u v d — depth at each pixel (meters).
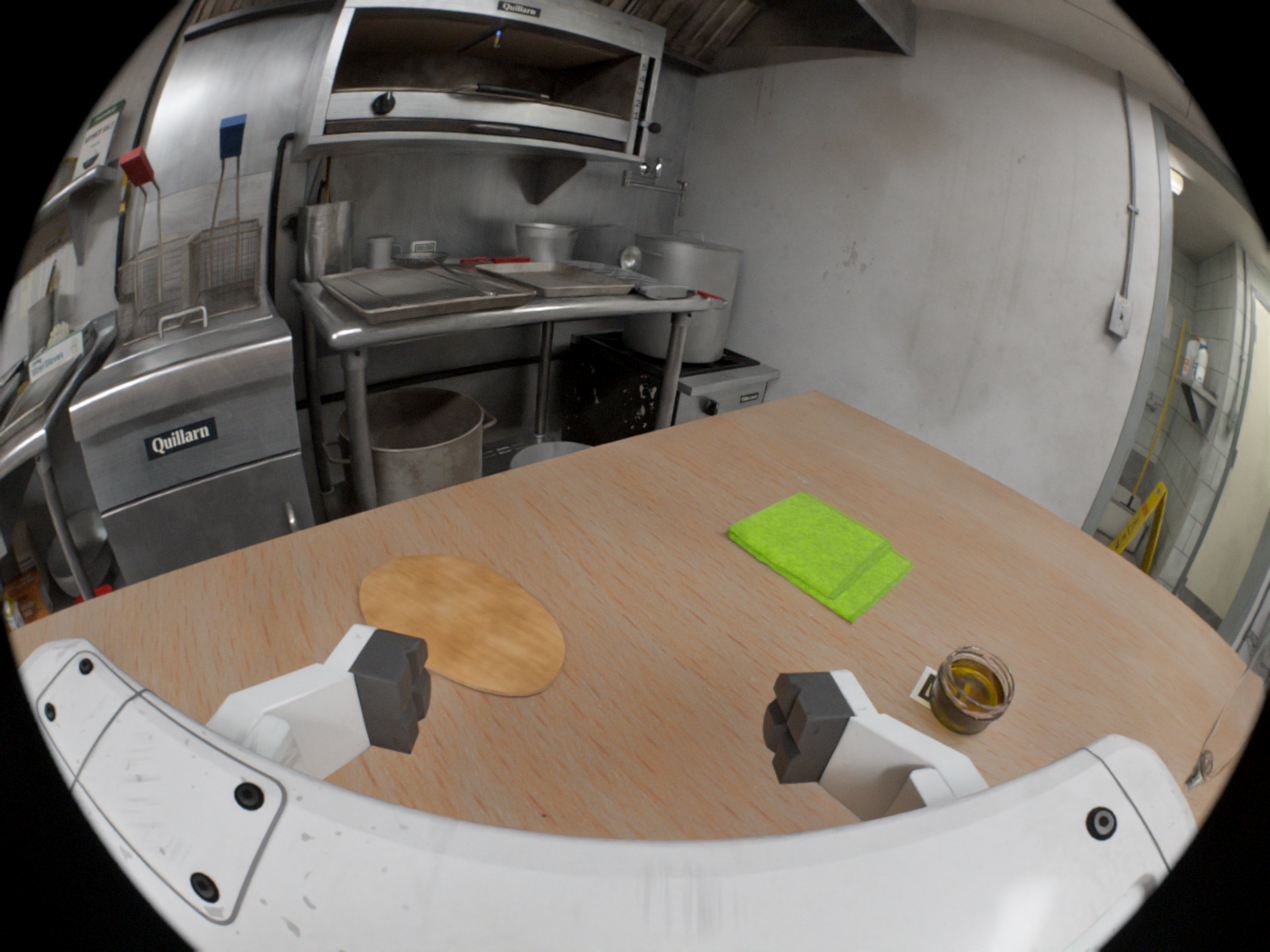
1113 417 1.033
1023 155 1.004
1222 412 1.165
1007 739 0.268
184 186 0.731
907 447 0.728
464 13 0.743
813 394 0.870
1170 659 0.314
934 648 0.356
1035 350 1.195
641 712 0.287
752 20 1.449
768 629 0.364
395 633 0.086
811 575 0.411
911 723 0.289
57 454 0.623
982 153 1.107
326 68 0.618
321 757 0.065
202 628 0.248
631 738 0.269
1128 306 0.880
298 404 1.282
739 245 1.873
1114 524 2.349
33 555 0.456
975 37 0.902
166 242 0.648
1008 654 0.349
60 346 0.411
